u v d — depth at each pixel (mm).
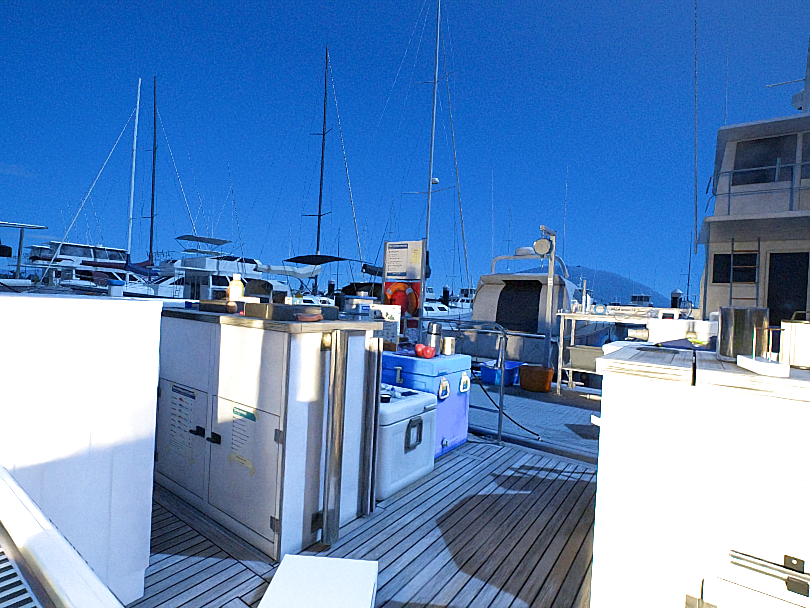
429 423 2155
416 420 2010
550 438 2885
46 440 1001
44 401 996
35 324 973
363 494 1711
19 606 248
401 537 1577
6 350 933
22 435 965
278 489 1402
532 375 4454
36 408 984
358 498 1705
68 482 1042
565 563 1468
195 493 1720
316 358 1478
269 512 1429
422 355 2512
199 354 1727
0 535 326
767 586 669
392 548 1504
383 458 1845
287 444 1389
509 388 4593
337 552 1464
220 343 1635
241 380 1545
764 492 674
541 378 4434
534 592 1309
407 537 1579
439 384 2372
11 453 948
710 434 717
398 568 1393
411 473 2035
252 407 1507
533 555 1505
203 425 1696
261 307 1621
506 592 1303
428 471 2159
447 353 2671
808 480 644
